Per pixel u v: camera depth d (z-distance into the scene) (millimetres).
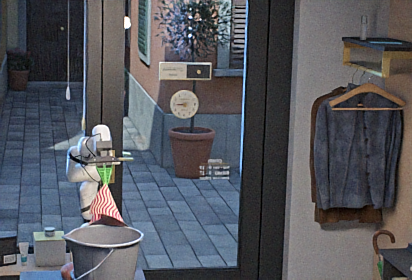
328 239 5808
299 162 5685
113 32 5488
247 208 5825
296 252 5788
